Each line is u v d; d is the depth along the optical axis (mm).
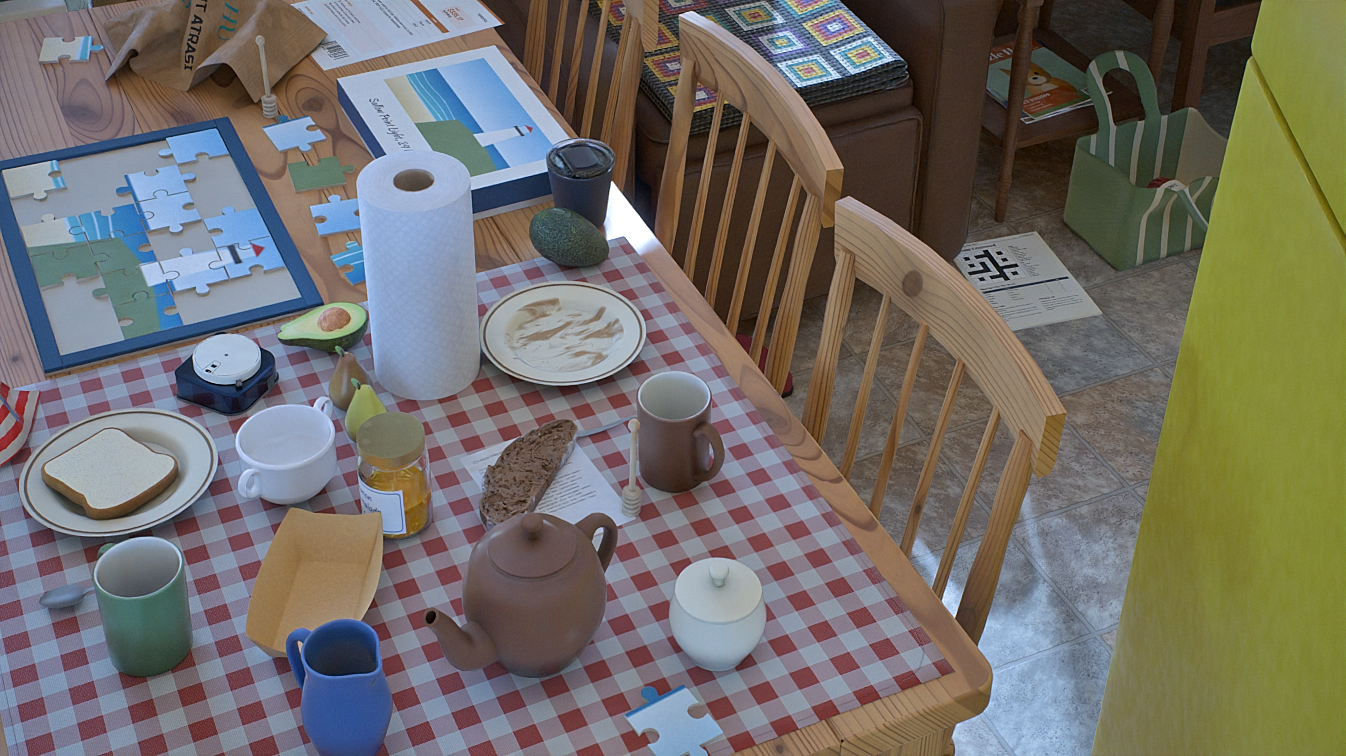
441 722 1704
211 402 2050
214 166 2453
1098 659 2861
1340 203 1571
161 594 1697
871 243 2096
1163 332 3533
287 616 1807
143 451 1965
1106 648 2880
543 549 1697
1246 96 1819
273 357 2091
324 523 1869
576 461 1996
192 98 2600
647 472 1955
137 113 2564
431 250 1971
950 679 1757
